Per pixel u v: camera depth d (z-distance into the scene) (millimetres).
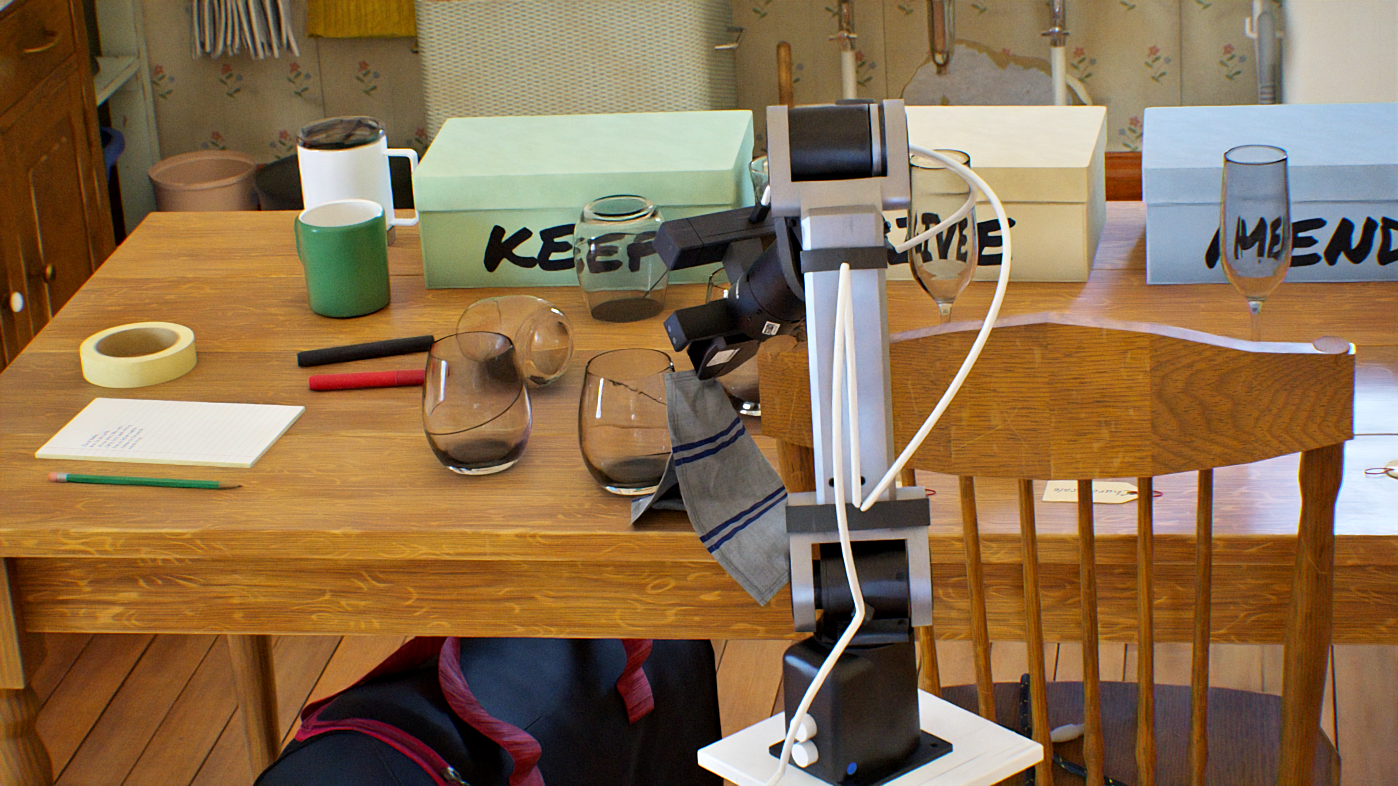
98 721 4036
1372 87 4651
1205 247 3045
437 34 4898
